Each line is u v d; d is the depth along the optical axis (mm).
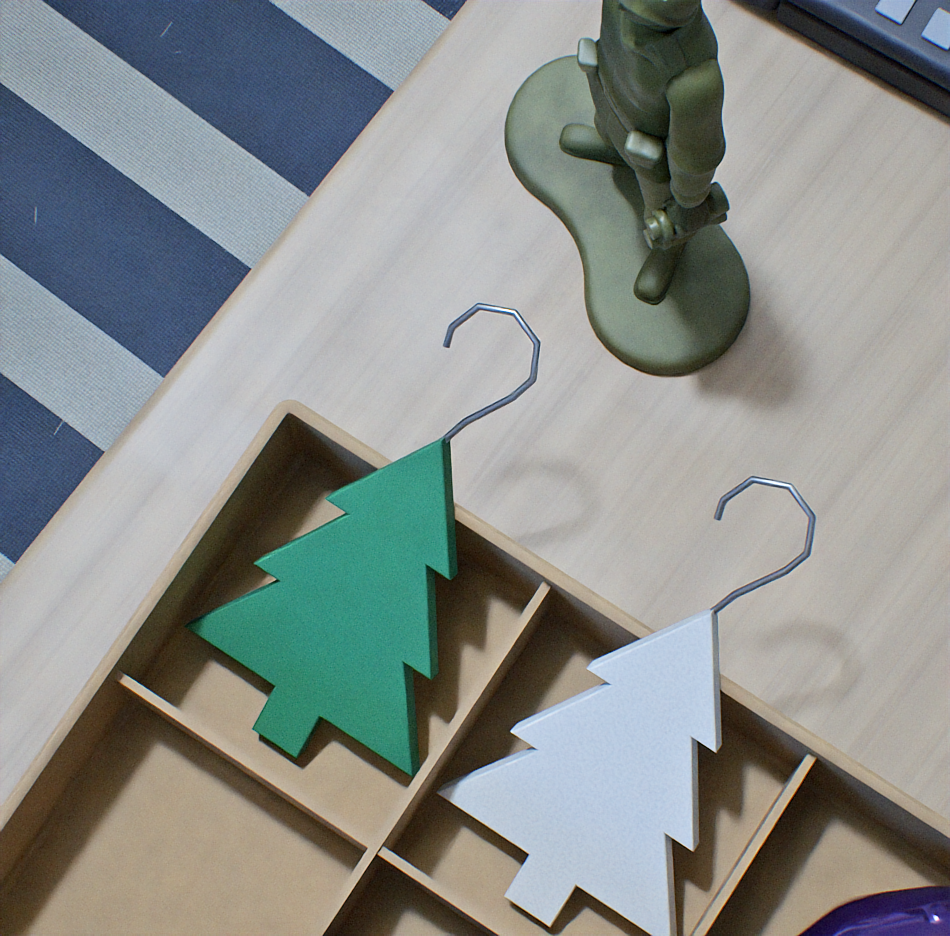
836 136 653
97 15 1107
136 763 621
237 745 622
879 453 637
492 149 653
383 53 1103
